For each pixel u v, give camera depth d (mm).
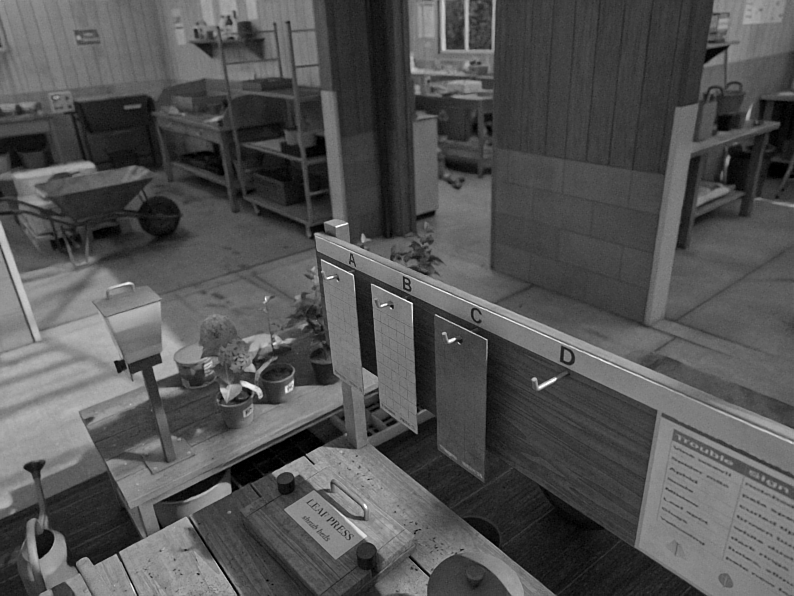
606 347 3279
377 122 4704
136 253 5075
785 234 4708
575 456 745
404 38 4481
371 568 967
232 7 6266
